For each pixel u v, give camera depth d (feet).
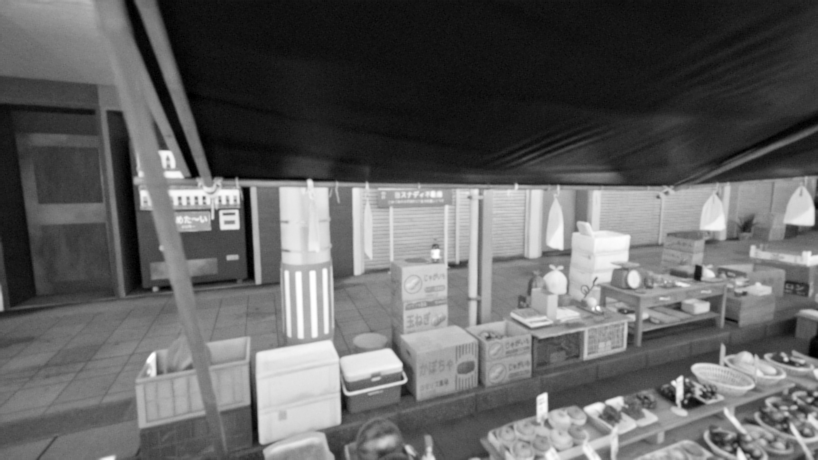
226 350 7.801
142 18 3.792
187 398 6.590
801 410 6.572
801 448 5.920
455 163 6.911
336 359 7.516
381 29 4.185
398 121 5.649
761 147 9.675
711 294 12.341
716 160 9.929
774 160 10.342
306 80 4.765
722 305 12.605
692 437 6.121
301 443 4.644
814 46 5.554
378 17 4.042
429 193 18.885
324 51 4.370
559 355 10.098
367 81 4.876
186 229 15.493
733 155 10.029
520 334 9.782
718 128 7.779
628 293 11.312
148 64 4.336
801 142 9.516
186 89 4.779
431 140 6.151
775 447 5.702
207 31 3.988
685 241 16.477
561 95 5.503
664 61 5.171
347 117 5.467
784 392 7.348
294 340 8.367
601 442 5.551
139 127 2.381
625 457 5.667
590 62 4.973
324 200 8.327
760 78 6.089
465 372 8.906
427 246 19.879
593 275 14.621
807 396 6.898
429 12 4.044
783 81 6.388
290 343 8.429
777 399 6.912
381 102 5.254
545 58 4.814
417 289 9.730
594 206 23.585
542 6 4.143
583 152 7.478
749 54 5.387
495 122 5.872
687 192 27.285
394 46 4.412
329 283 8.613
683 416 6.318
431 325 10.019
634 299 11.282
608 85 5.457
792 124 8.687
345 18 4.018
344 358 8.584
